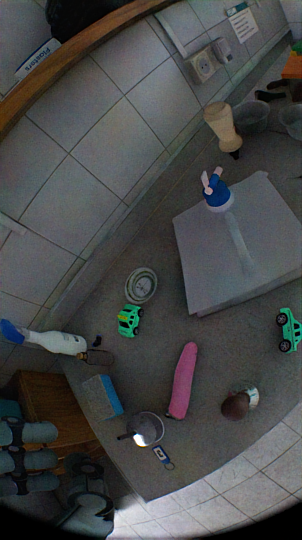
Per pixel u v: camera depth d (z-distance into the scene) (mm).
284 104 537
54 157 432
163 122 550
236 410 206
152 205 626
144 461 273
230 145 492
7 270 464
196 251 443
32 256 493
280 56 680
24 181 414
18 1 209
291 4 517
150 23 387
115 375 434
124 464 283
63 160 447
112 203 570
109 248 601
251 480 493
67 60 171
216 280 379
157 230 593
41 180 436
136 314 467
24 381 563
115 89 437
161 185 615
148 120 523
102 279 623
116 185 554
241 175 516
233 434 239
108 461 939
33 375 621
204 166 611
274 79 624
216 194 442
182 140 613
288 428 606
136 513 549
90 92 409
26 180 416
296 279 327
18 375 569
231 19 487
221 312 385
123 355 453
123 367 436
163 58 457
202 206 502
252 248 368
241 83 623
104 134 475
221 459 215
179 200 602
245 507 360
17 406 461
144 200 602
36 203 450
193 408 307
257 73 647
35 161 411
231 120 438
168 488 209
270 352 292
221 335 361
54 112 387
